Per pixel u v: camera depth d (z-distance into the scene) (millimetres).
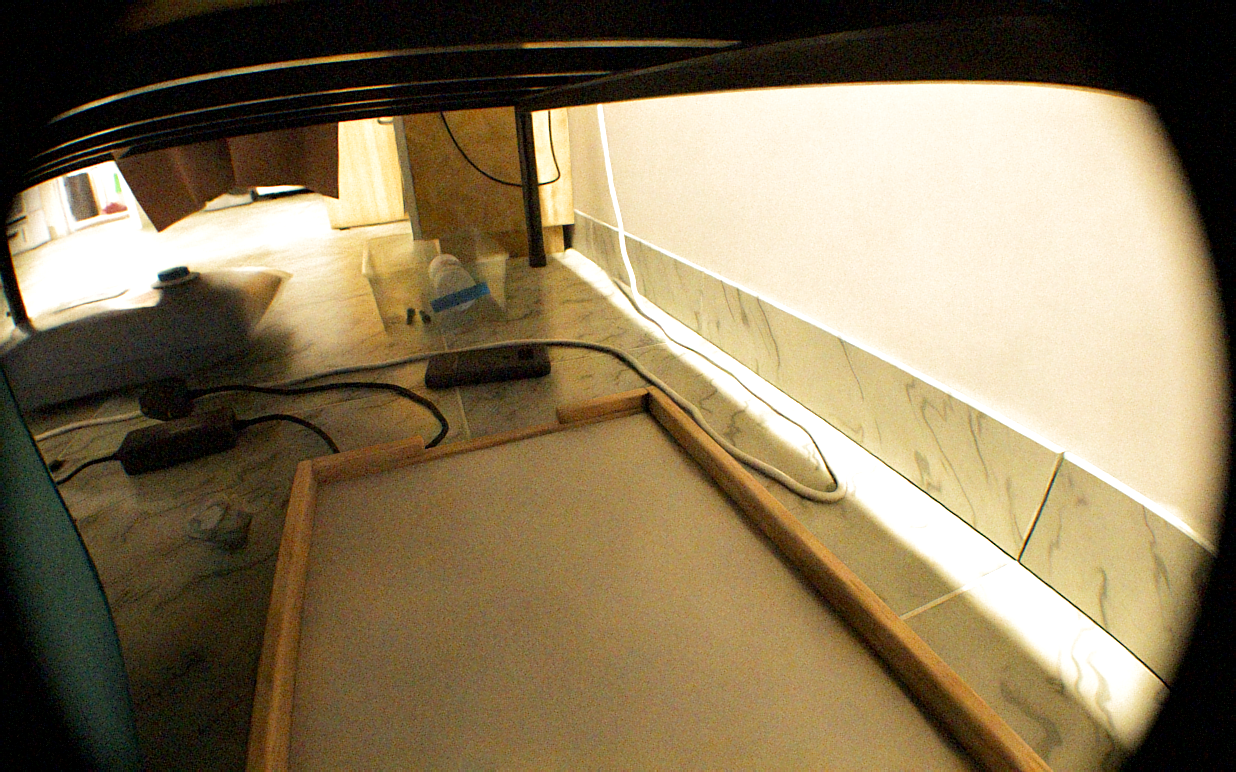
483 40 248
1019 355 315
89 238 2358
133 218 2252
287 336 789
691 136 636
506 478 402
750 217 560
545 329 755
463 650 272
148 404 544
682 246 717
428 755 224
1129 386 254
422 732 233
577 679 255
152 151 762
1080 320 274
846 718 229
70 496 444
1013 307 313
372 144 1540
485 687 253
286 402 593
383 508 377
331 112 739
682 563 319
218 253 1476
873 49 232
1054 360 294
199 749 246
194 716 263
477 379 604
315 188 928
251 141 831
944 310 363
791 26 278
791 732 226
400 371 651
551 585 308
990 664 272
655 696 246
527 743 228
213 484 457
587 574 315
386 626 287
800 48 276
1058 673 260
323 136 869
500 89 621
